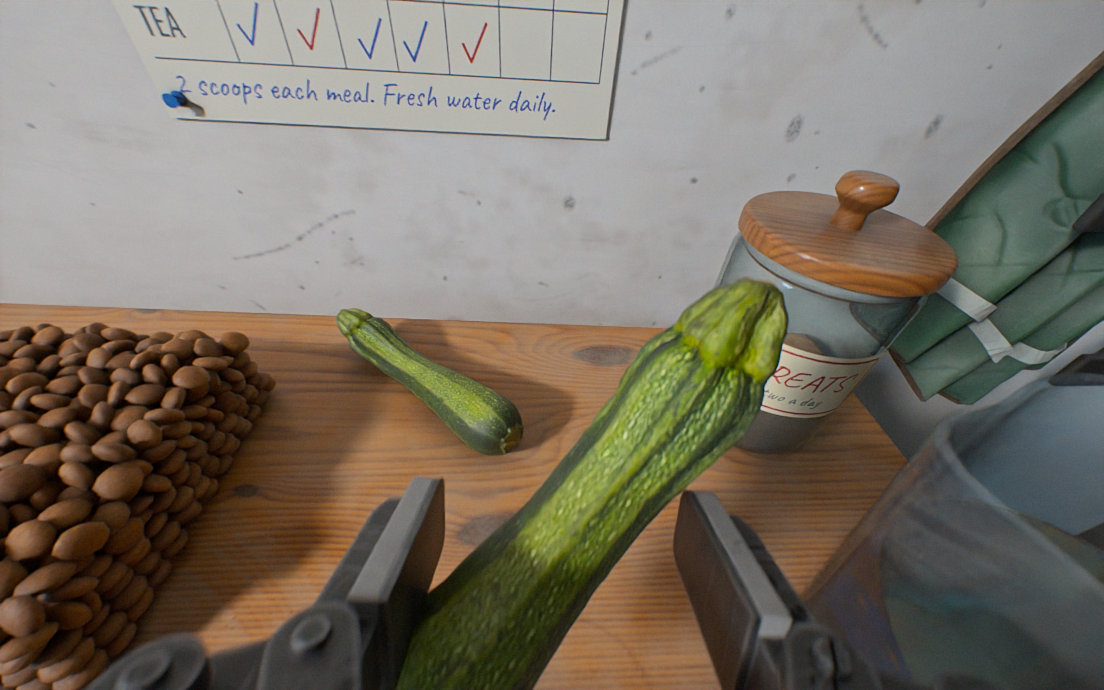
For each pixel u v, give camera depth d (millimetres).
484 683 78
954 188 328
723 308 94
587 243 349
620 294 386
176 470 202
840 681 57
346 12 241
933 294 326
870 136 299
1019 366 352
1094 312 313
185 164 296
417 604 85
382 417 281
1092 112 244
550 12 244
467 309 391
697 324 95
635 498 93
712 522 89
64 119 275
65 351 229
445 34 249
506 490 248
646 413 95
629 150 300
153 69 256
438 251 349
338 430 271
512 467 260
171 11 238
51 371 217
